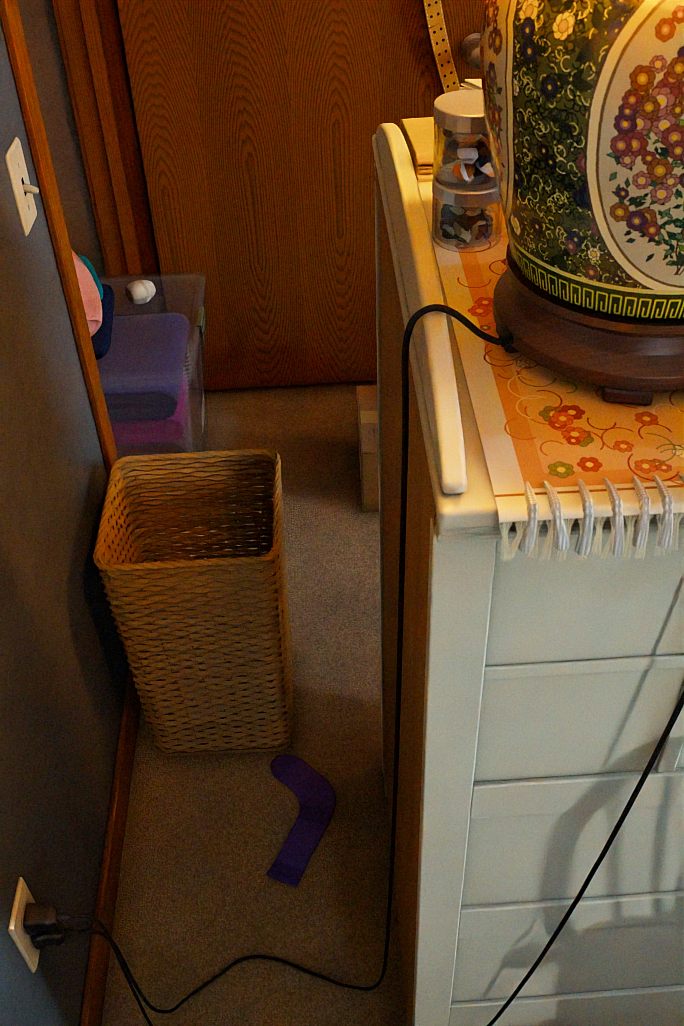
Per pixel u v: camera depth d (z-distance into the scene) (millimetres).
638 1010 1181
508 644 731
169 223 2347
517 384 693
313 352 2606
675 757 831
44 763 1310
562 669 747
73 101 2192
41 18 2152
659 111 520
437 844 898
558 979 1123
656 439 642
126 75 2156
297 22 2066
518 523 606
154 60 2100
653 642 737
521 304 696
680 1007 1183
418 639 859
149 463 1687
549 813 886
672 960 1107
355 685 1933
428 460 649
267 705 1728
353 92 2169
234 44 2088
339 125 2216
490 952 1067
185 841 1692
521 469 624
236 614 1563
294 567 2180
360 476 2338
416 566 839
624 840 925
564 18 524
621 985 1144
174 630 1584
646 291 614
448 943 1032
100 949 1488
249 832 1702
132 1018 1471
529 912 996
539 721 795
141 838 1698
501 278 747
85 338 1615
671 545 613
